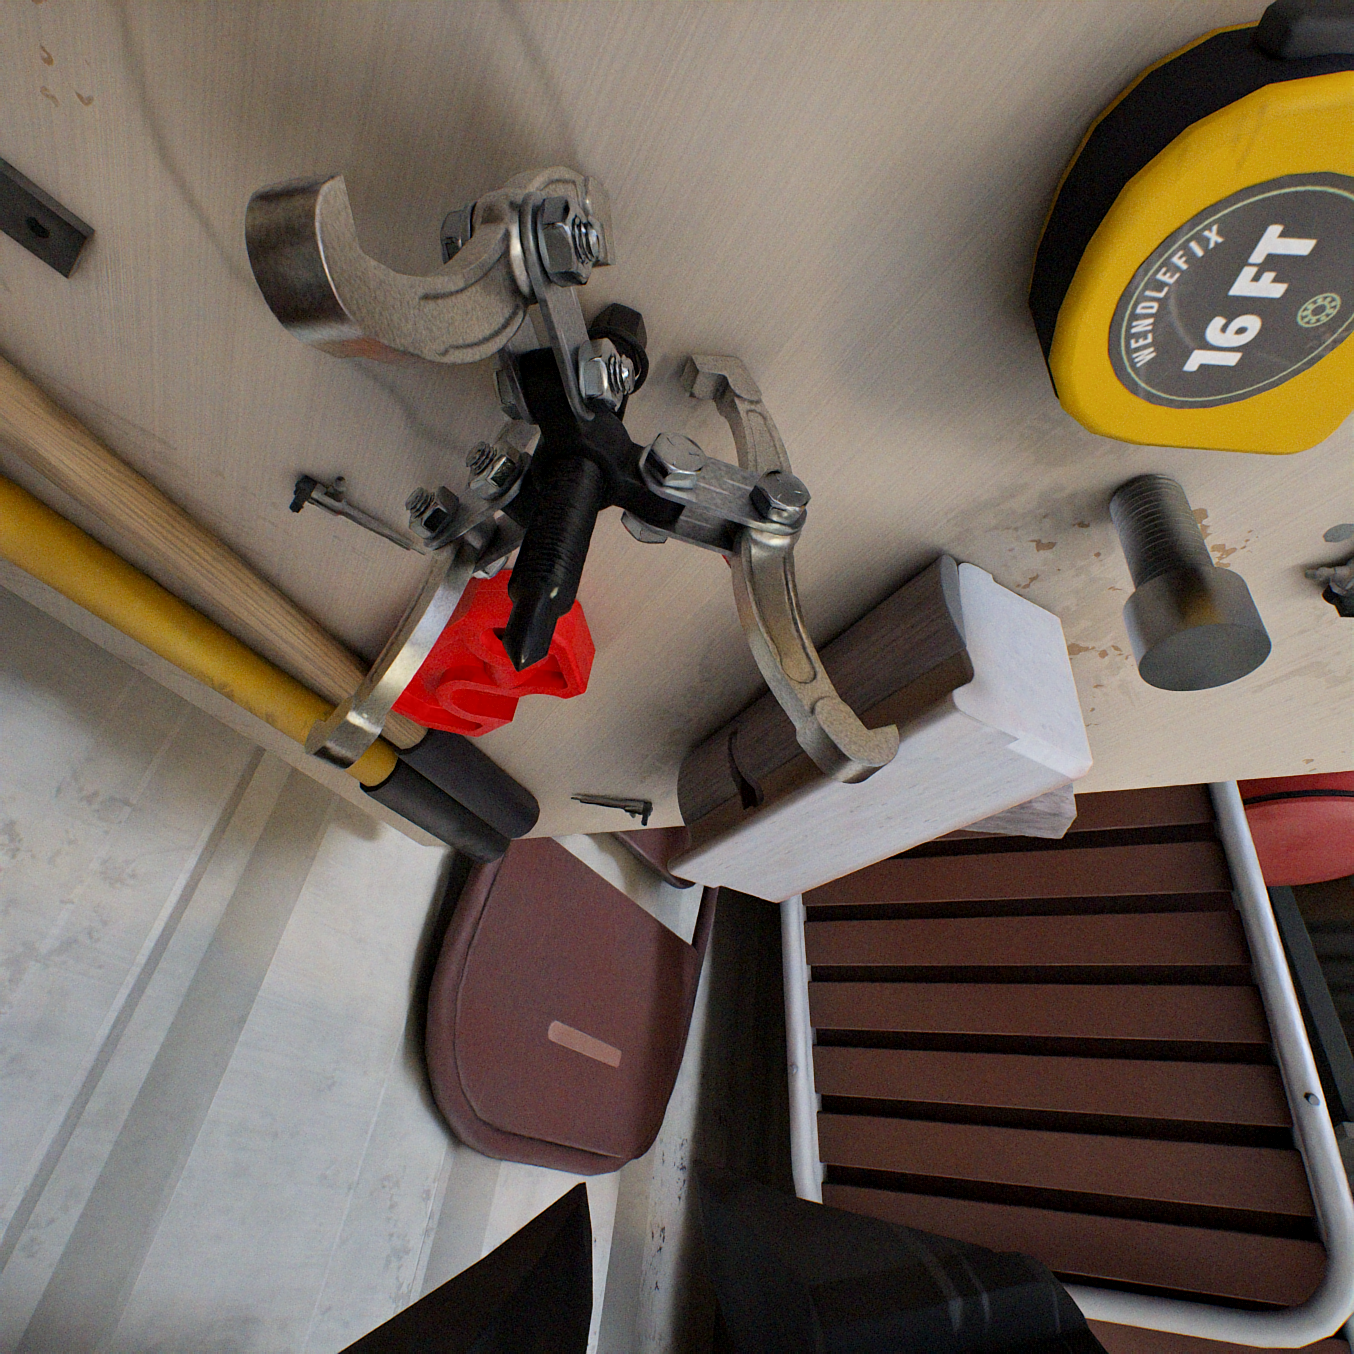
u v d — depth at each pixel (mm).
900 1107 762
